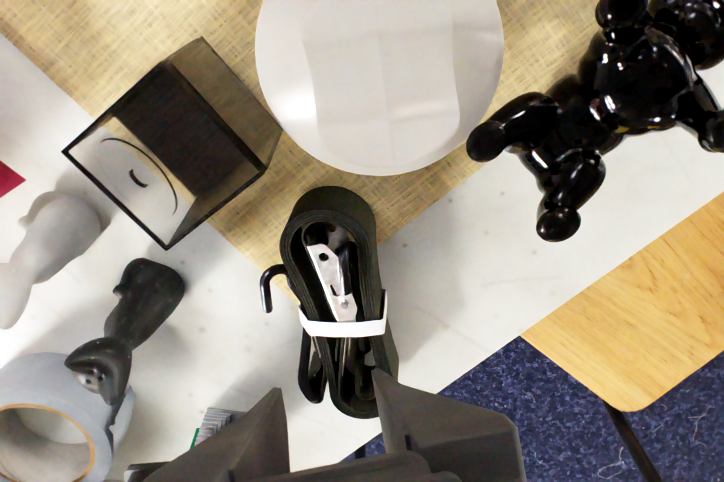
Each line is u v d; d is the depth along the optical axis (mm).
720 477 1656
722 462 1632
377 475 112
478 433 121
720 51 334
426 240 442
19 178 364
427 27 269
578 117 342
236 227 432
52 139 403
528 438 1576
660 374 916
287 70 314
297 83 316
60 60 379
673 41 311
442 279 457
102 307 460
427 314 471
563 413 1542
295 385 497
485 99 330
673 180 427
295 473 116
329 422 516
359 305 424
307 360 442
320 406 508
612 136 344
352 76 287
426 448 120
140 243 438
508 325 477
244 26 374
